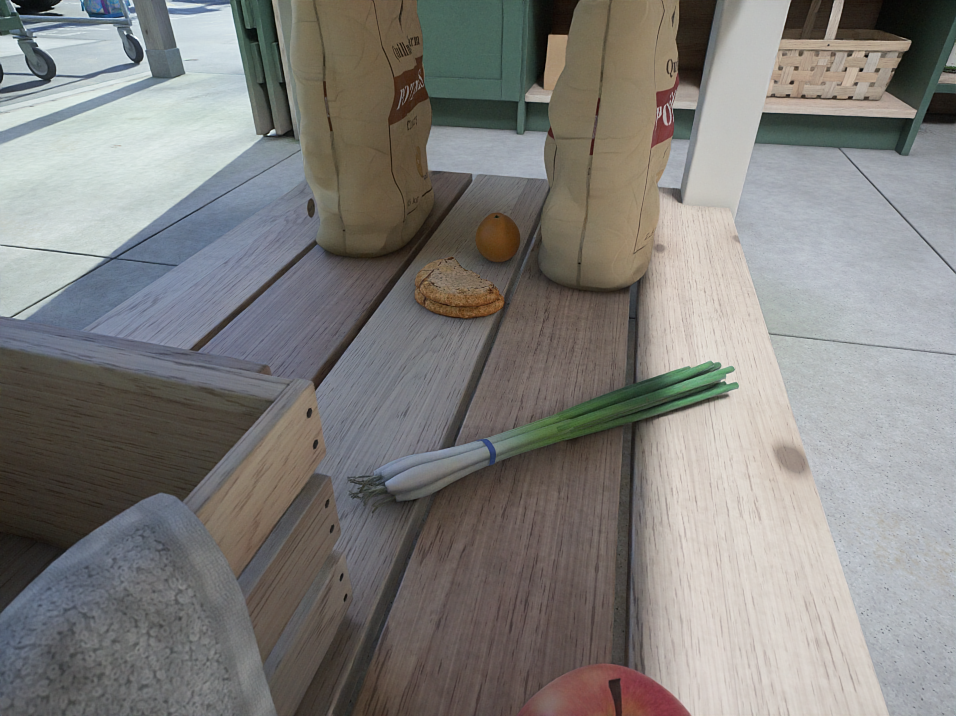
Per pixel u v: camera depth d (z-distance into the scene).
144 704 0.145
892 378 0.814
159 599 0.155
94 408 0.257
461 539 0.353
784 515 0.369
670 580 0.331
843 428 0.730
